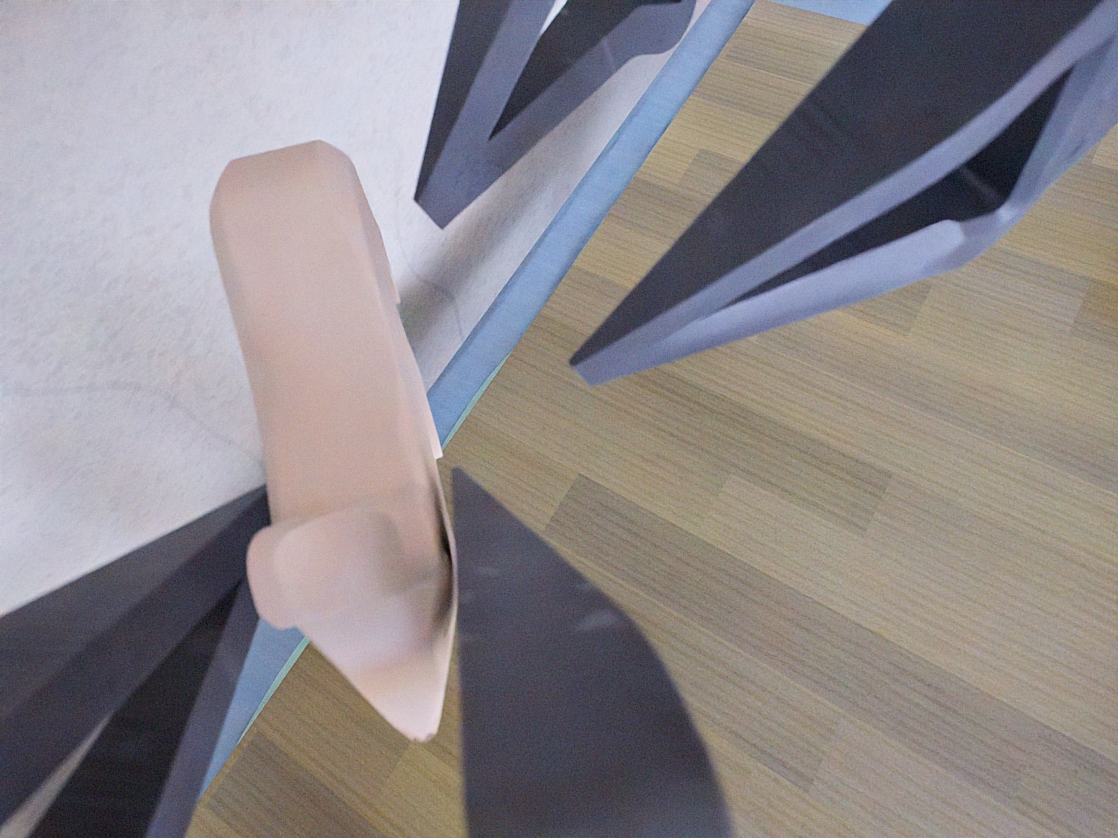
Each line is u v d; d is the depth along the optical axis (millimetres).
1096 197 339
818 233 91
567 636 69
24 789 65
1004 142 104
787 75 400
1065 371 306
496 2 118
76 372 256
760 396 322
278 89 275
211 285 289
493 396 343
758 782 260
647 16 141
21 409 245
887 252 108
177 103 243
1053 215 338
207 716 97
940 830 246
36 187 217
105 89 222
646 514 307
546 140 468
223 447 337
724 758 265
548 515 314
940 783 252
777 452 310
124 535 309
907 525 290
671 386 331
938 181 116
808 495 301
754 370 328
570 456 324
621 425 326
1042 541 280
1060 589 272
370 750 284
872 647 273
